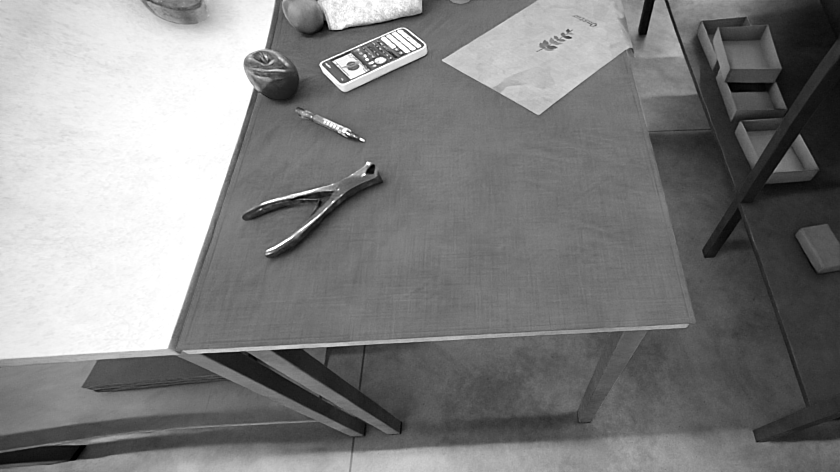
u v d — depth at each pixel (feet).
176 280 2.058
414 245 2.133
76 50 2.696
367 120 2.523
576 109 2.552
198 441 4.448
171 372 3.748
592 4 3.025
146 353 1.937
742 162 4.694
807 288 4.000
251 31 2.895
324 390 2.923
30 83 2.561
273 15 2.988
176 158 2.402
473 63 2.741
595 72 2.701
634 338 2.370
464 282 2.038
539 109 2.545
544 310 1.970
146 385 3.786
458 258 2.098
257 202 2.259
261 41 2.857
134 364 3.785
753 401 4.597
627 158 2.378
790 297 3.959
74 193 2.274
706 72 5.367
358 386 4.697
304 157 2.397
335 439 4.452
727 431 4.461
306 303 1.994
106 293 2.027
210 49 2.801
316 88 2.655
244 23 2.924
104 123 2.488
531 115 2.531
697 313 5.058
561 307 1.977
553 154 2.395
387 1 2.887
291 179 2.327
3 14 2.739
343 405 3.302
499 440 4.434
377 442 4.436
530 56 2.768
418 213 2.220
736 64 5.160
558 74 2.687
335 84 2.645
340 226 2.185
